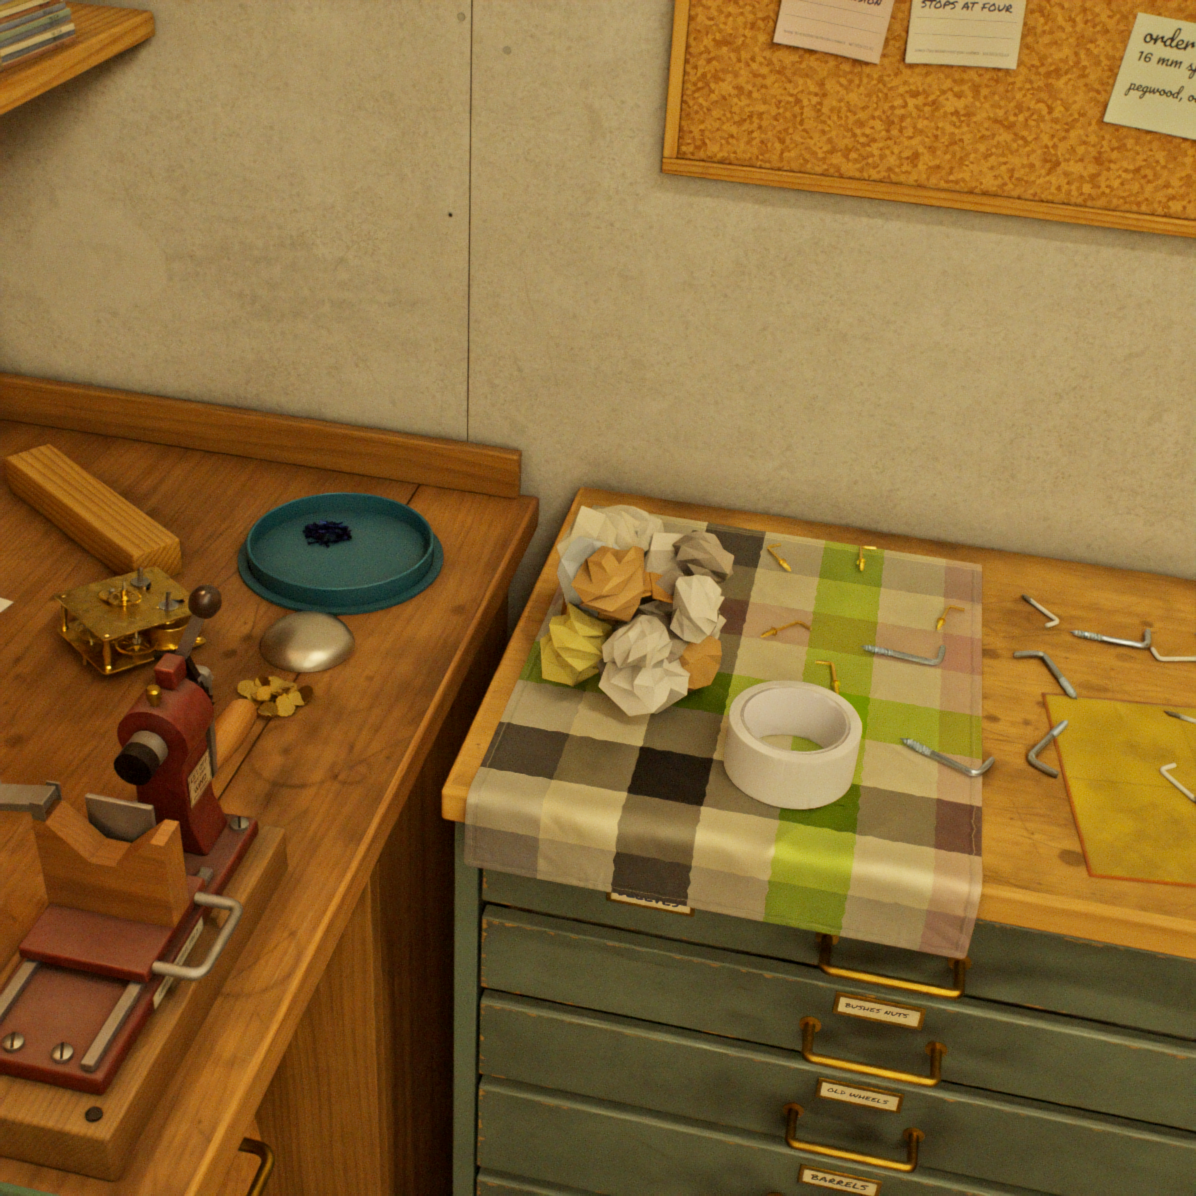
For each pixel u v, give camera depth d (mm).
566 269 1424
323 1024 1362
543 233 1410
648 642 1147
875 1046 1220
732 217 1365
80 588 1285
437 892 1514
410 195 1417
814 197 1340
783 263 1378
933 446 1443
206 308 1526
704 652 1209
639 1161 1360
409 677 1284
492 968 1265
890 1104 1250
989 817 1146
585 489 1526
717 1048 1263
